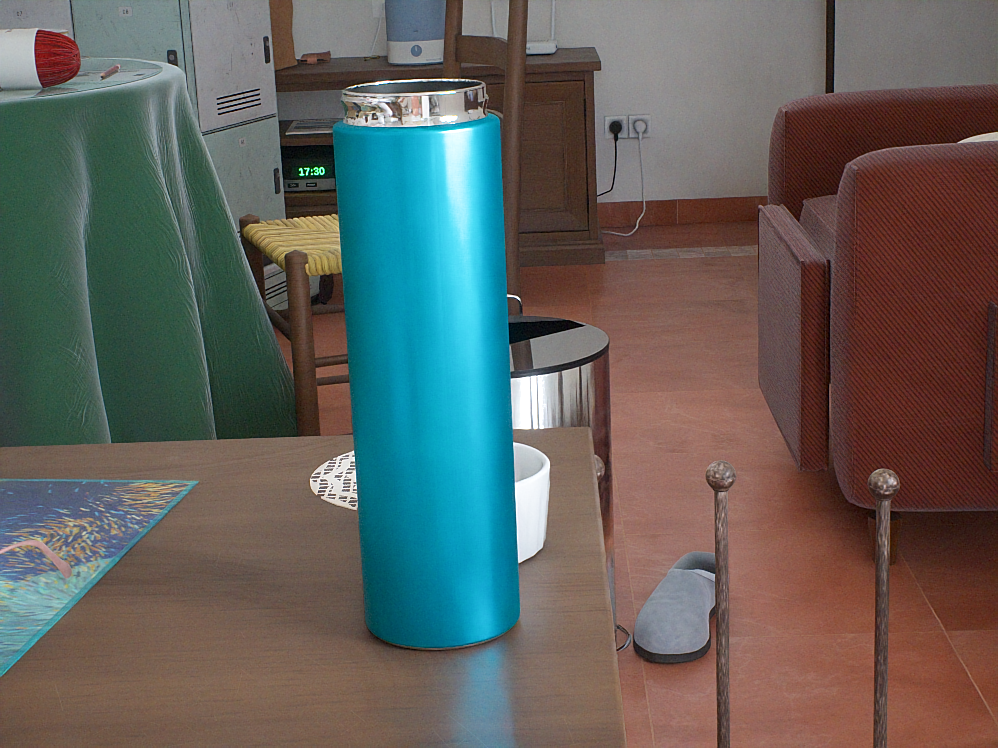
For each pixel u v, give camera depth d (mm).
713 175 5190
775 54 5093
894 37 5074
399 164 727
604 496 2143
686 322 4010
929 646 2243
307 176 4722
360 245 746
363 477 781
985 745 1980
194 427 2493
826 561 2542
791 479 2904
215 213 2644
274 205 4040
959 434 2411
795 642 2272
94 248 2424
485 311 755
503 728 710
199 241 2644
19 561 918
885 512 1383
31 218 2266
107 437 2379
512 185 2747
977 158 2336
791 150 3008
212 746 706
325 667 775
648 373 3592
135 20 3683
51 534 957
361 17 5089
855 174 2353
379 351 753
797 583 2465
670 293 4312
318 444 1101
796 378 2583
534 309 4206
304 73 4576
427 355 748
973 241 2339
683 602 2266
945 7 5049
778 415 2795
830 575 2489
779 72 5107
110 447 1114
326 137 4645
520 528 876
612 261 4726
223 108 3797
